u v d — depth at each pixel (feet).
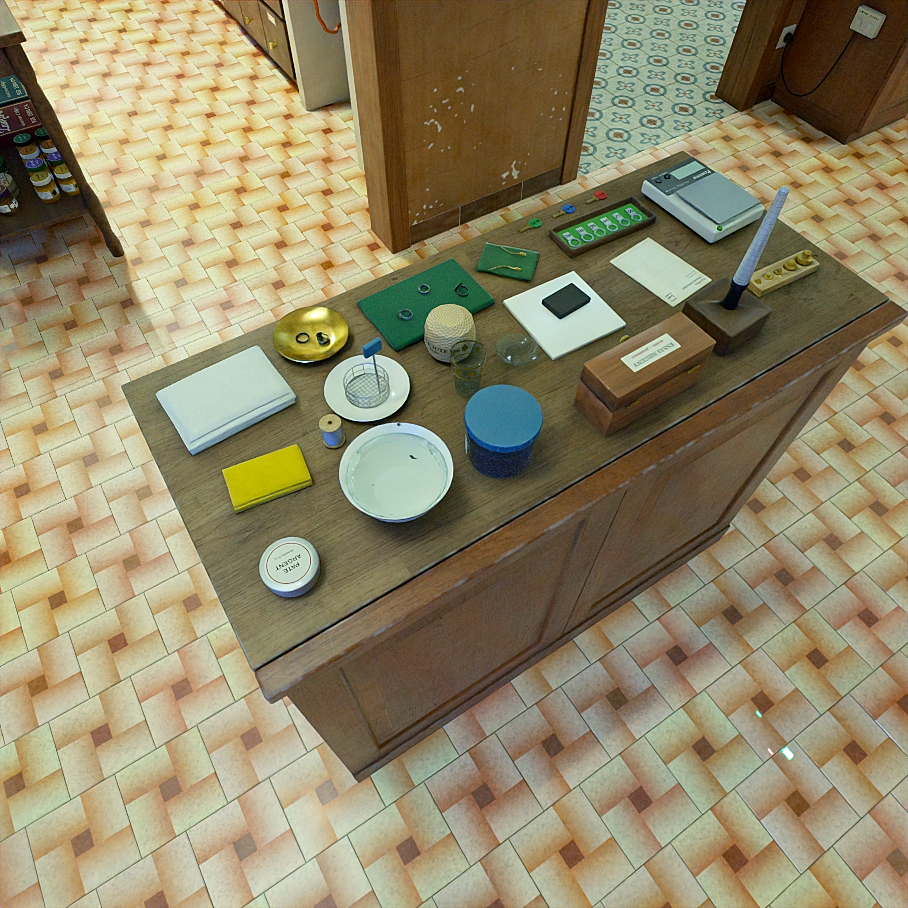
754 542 6.199
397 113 6.938
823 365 3.530
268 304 7.858
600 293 3.804
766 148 9.696
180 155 9.486
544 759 5.159
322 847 4.824
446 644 3.661
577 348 3.555
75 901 4.641
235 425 3.198
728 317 3.479
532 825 4.911
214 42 11.280
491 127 7.803
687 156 4.547
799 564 6.079
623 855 4.811
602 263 3.944
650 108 10.258
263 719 5.303
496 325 3.659
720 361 3.527
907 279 8.185
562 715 5.339
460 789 5.038
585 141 9.757
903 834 4.898
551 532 3.005
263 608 2.760
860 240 8.582
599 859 4.796
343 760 4.299
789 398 3.950
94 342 7.507
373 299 3.707
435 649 3.611
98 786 5.031
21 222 7.536
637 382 3.033
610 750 5.197
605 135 9.847
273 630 2.709
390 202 7.732
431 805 4.978
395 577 2.840
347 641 2.687
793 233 4.109
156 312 7.779
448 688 4.492
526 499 3.055
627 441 3.238
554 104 8.081
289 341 3.561
